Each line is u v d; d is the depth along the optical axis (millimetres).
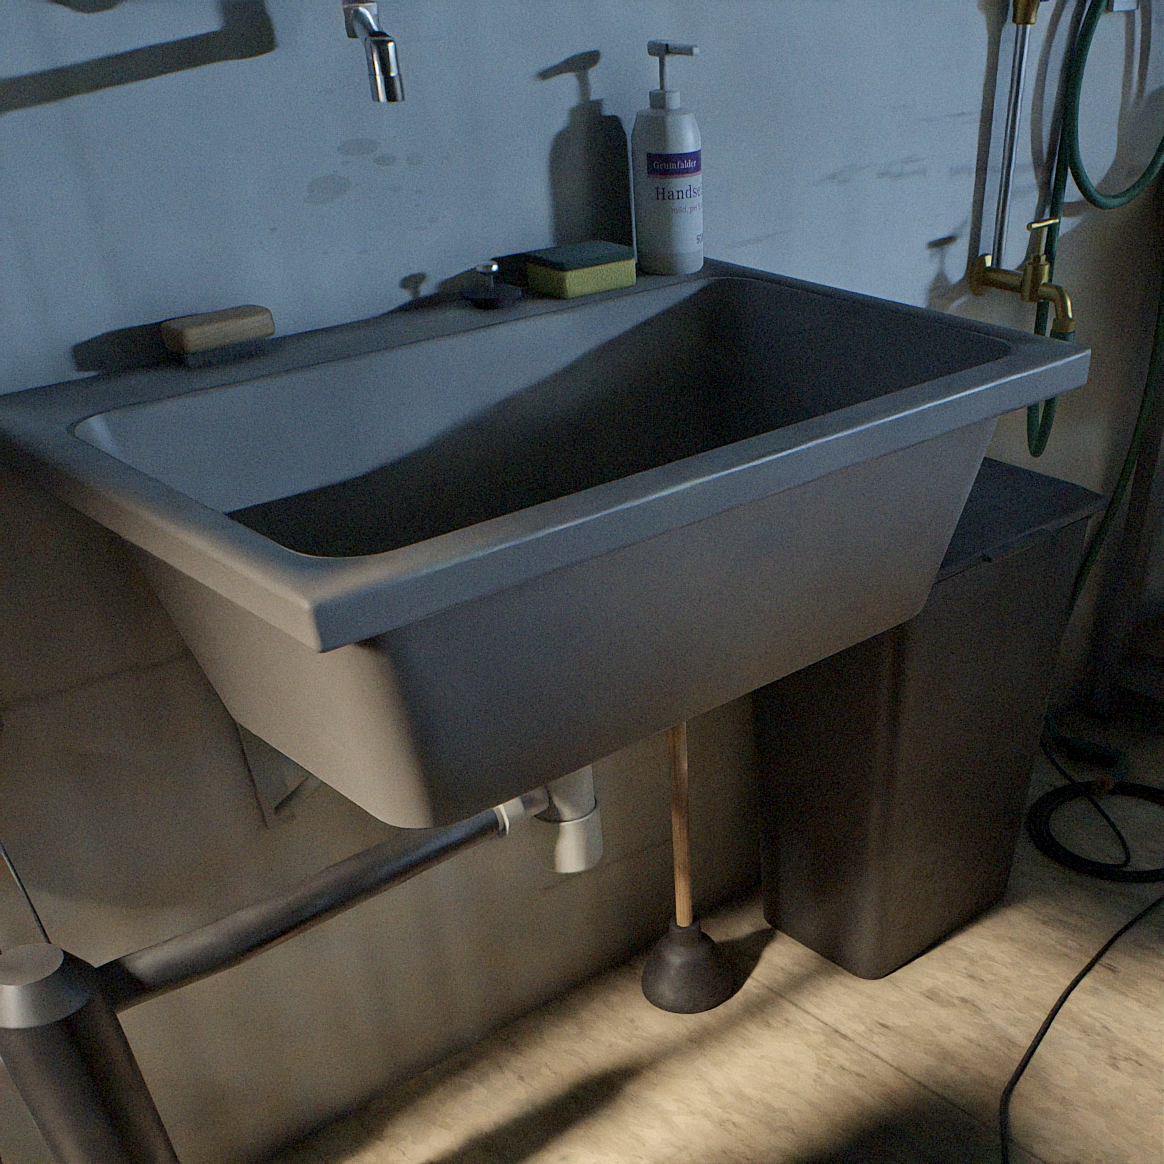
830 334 1328
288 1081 1653
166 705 1307
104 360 1122
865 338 1302
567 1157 1698
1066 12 1691
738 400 1430
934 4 1541
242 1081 1602
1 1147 1418
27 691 1209
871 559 1207
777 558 1109
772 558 1104
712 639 1118
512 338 1256
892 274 1701
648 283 1356
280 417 1137
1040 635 1777
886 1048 1854
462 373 1234
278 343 1189
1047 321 1963
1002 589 1655
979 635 1672
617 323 1327
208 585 866
